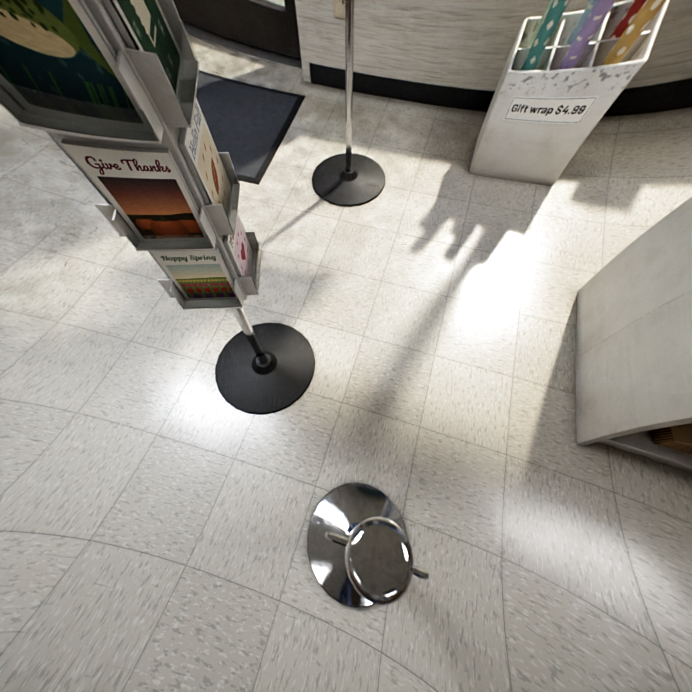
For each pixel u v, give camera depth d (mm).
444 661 1085
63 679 1113
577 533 1216
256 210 1894
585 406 1339
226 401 1403
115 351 1519
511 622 1120
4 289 1658
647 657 1125
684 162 1962
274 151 2104
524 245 1769
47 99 508
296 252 1763
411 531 1206
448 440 1339
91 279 1688
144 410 1402
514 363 1481
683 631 1152
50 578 1193
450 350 1509
